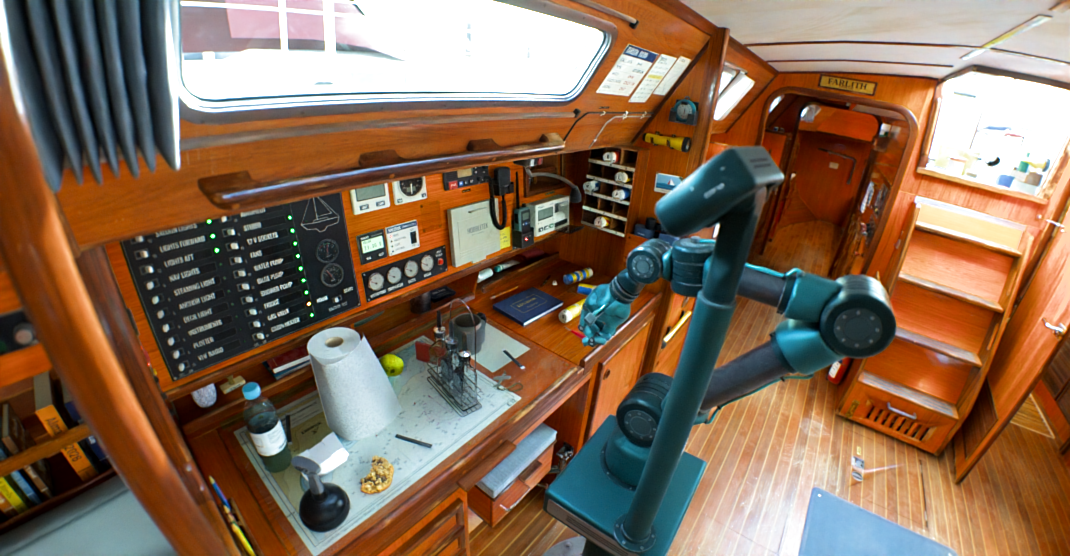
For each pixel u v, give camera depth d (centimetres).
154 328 67.8
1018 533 138.8
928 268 198.0
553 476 164.3
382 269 109.5
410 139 72.8
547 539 149.0
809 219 613.5
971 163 215.8
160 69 29.8
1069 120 155.7
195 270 72.6
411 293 118.3
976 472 174.5
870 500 164.6
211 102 42.7
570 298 159.3
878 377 207.6
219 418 87.4
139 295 64.9
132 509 64.1
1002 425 148.9
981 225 183.0
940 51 119.8
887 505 161.3
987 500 157.8
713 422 213.0
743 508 163.9
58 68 25.4
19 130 16.6
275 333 88.5
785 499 167.6
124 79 31.4
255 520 67.2
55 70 24.2
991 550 133.8
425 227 118.8
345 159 65.3
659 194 154.1
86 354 21.9
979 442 162.1
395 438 91.0
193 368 74.8
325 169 63.9
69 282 20.6
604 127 127.4
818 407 225.2
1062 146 153.4
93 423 23.2
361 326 130.4
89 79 26.2
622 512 81.6
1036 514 146.2
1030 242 162.0
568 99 98.4
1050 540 132.2
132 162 33.2
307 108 52.1
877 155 322.2
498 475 122.2
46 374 66.5
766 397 232.9
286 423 89.3
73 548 54.3
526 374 116.6
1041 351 140.5
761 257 446.8
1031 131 214.8
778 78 234.4
